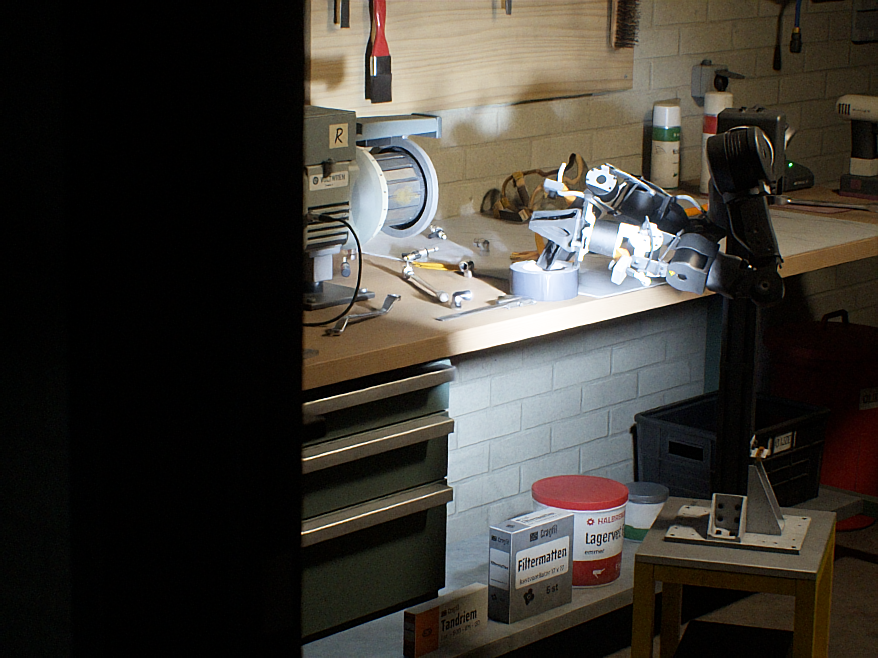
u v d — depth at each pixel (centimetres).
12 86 171.7
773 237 361.0
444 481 370.7
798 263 433.2
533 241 440.5
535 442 502.0
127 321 169.4
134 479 172.5
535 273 382.6
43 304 173.3
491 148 473.7
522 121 480.1
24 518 179.3
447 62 455.6
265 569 185.2
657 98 515.9
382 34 434.5
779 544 385.4
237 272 175.9
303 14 178.2
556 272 383.4
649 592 383.0
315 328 358.7
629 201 396.1
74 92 164.7
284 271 181.3
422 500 361.9
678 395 542.3
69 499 172.9
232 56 172.5
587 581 450.3
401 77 445.8
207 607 180.9
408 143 390.2
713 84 522.7
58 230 170.5
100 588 171.8
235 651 183.1
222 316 176.8
